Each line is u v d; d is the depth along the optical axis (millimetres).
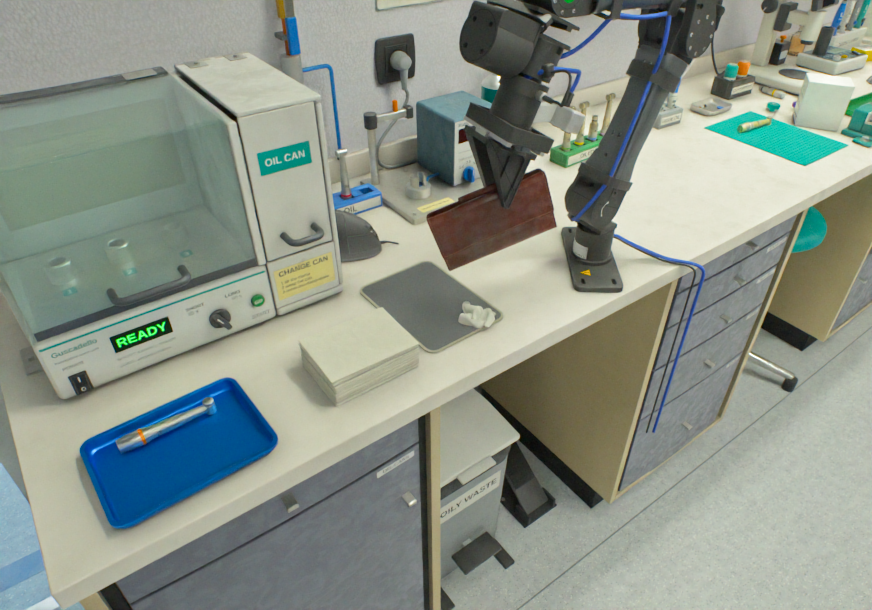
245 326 874
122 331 765
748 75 1685
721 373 1635
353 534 951
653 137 1454
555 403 1649
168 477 684
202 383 803
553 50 727
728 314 1443
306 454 713
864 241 1906
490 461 1303
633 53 1633
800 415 1979
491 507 1477
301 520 852
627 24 1563
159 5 926
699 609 1483
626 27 1567
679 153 1384
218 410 762
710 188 1250
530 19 675
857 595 1511
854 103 1646
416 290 962
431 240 1087
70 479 683
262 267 843
